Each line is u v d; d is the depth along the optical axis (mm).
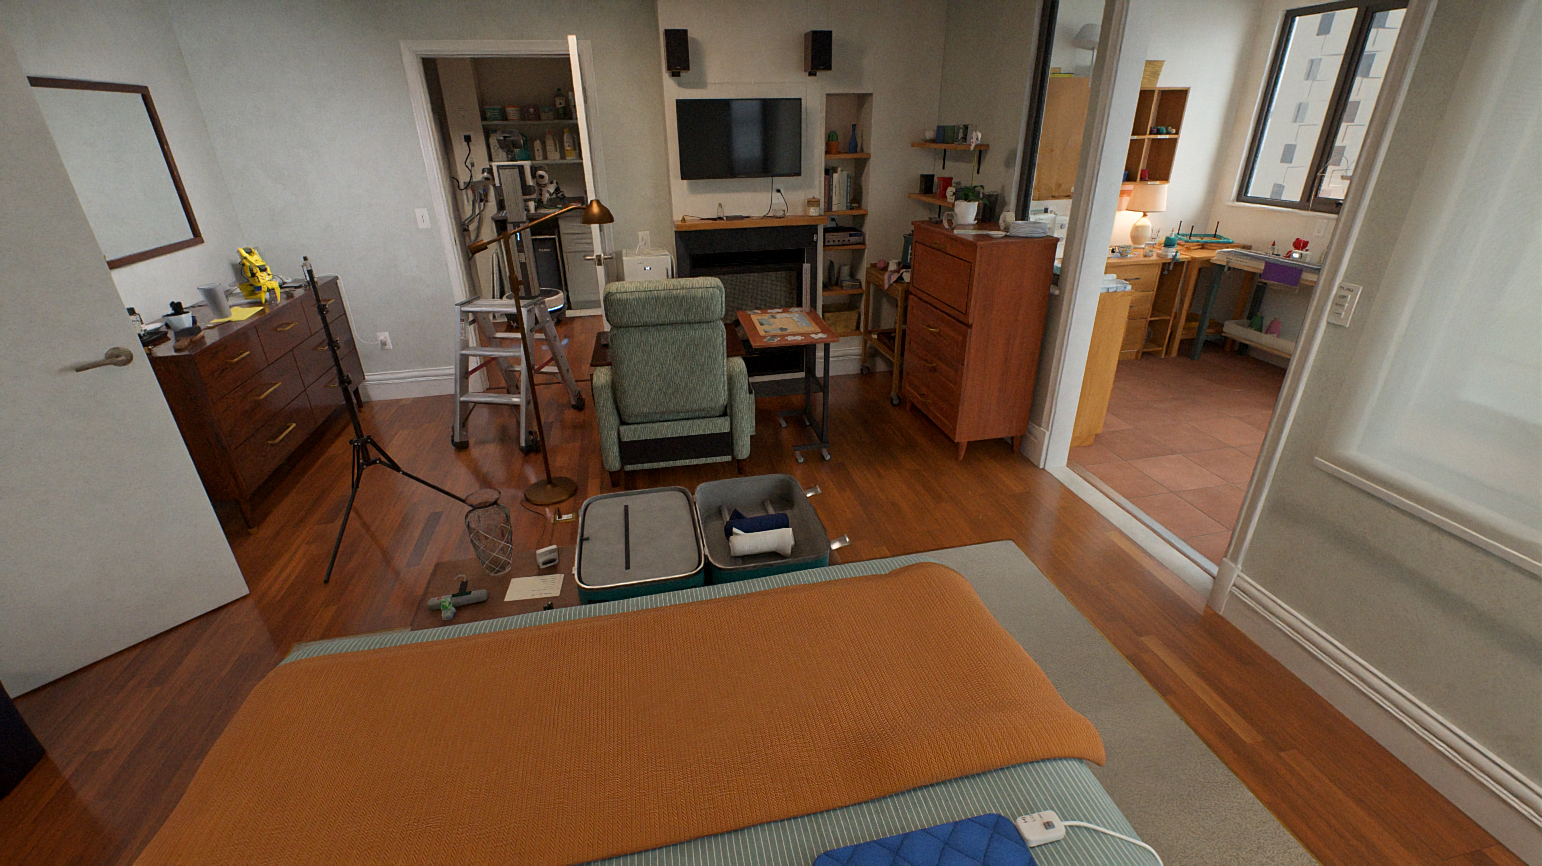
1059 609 2393
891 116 4021
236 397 2808
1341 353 1873
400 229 3978
